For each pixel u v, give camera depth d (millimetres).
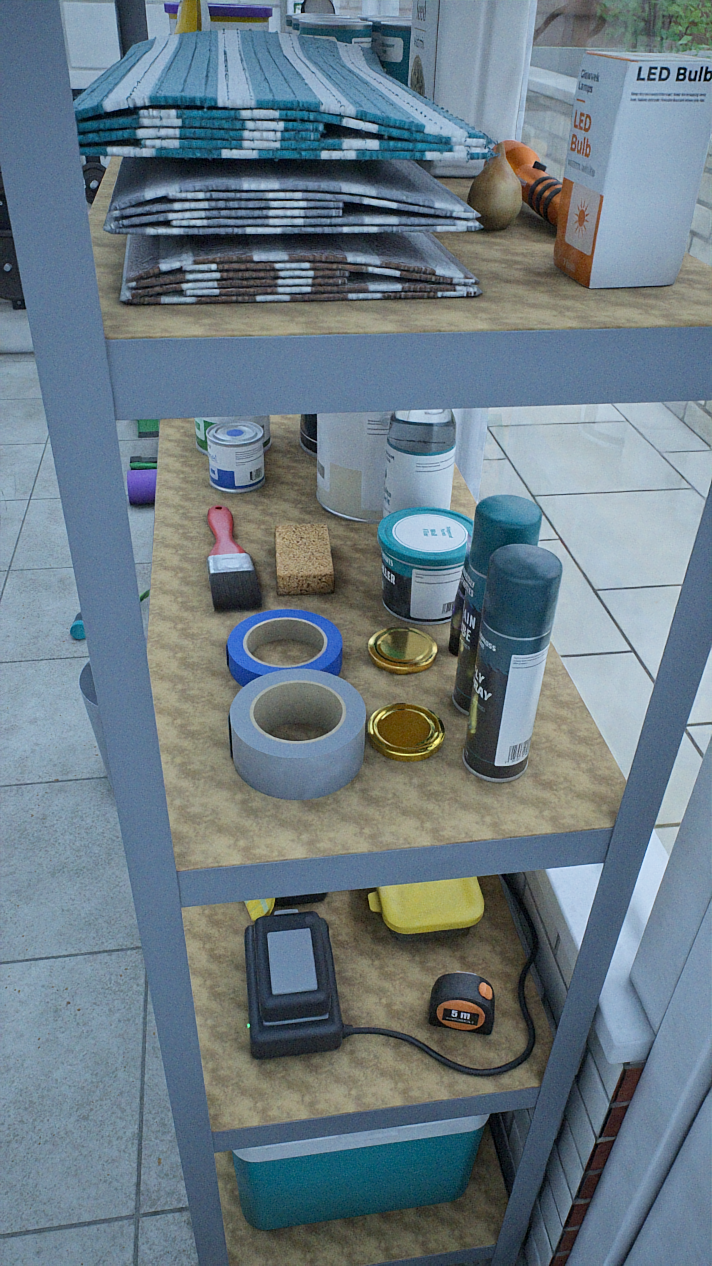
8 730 2132
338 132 489
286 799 754
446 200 504
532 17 1189
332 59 763
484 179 645
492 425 3664
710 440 3530
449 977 1011
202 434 1270
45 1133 1400
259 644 924
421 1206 1249
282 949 991
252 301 505
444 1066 992
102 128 451
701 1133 820
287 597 998
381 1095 965
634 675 2365
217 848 711
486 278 560
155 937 732
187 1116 901
